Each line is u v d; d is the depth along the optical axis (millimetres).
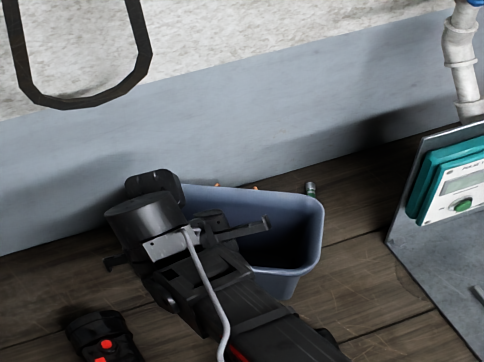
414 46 1050
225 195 1008
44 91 857
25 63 715
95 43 825
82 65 845
